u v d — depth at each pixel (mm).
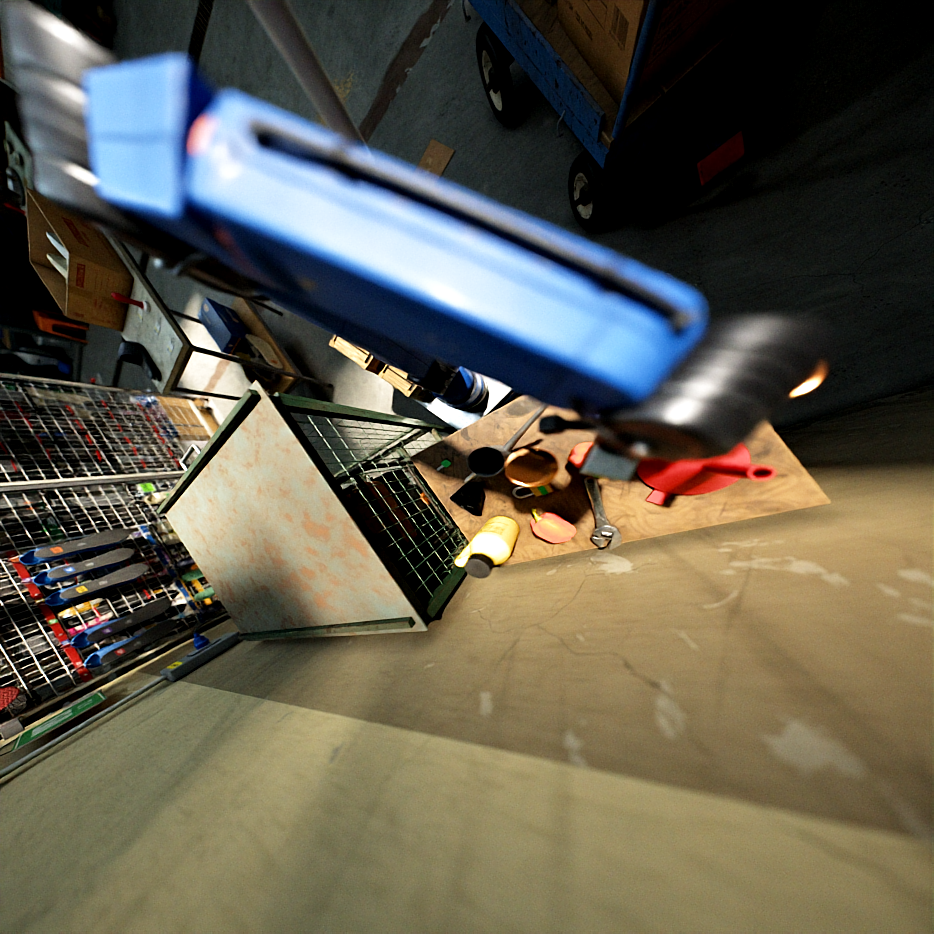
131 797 364
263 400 466
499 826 181
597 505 463
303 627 635
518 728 242
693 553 393
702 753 176
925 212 652
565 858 155
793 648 215
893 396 722
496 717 261
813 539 324
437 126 1055
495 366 157
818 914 112
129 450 1785
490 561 382
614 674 256
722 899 124
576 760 200
